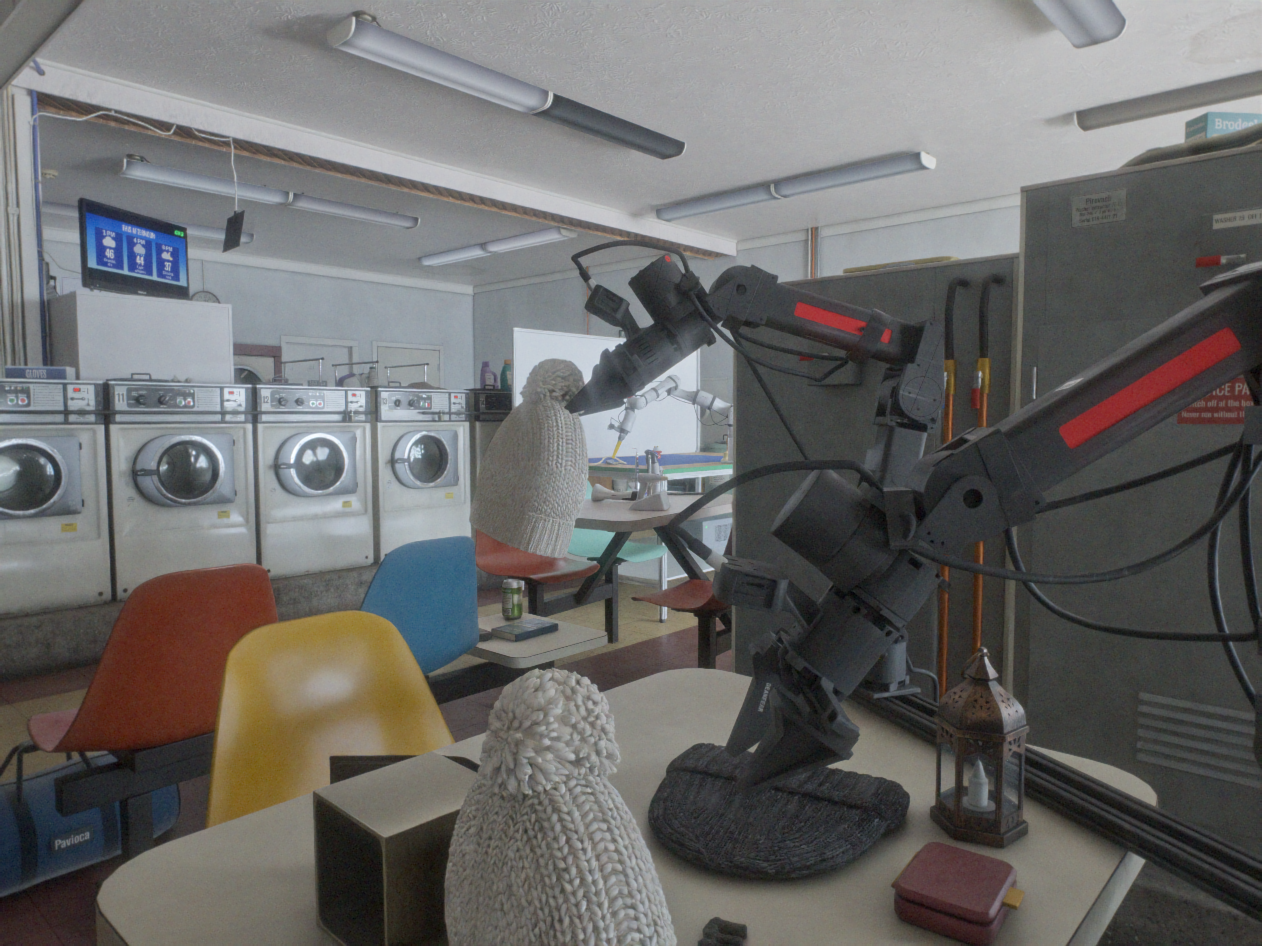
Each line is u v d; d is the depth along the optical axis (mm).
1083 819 757
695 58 4452
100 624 3843
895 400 1033
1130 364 552
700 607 2845
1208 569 653
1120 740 1815
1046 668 1908
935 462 580
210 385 4269
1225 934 1588
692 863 698
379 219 7539
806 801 764
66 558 3845
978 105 5135
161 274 4895
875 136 5699
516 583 2738
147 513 4097
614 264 10273
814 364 2287
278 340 10108
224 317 4747
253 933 605
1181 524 1720
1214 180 1664
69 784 1702
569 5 3876
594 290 1009
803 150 5995
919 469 604
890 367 1079
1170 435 1725
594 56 4424
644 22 4044
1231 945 1583
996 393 2040
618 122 5196
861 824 723
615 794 459
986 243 7353
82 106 4731
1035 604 1917
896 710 1008
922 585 579
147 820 1813
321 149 5615
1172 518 1730
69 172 6488
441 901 572
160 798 2199
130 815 1788
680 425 6548
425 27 4091
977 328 2062
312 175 6584
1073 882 669
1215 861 660
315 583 4600
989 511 558
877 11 3940
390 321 11206
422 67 4259
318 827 609
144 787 1806
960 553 563
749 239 8960
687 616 4725
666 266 1009
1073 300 1844
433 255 9755
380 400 4982
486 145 5868
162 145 5851
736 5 3879
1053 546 1885
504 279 11573
